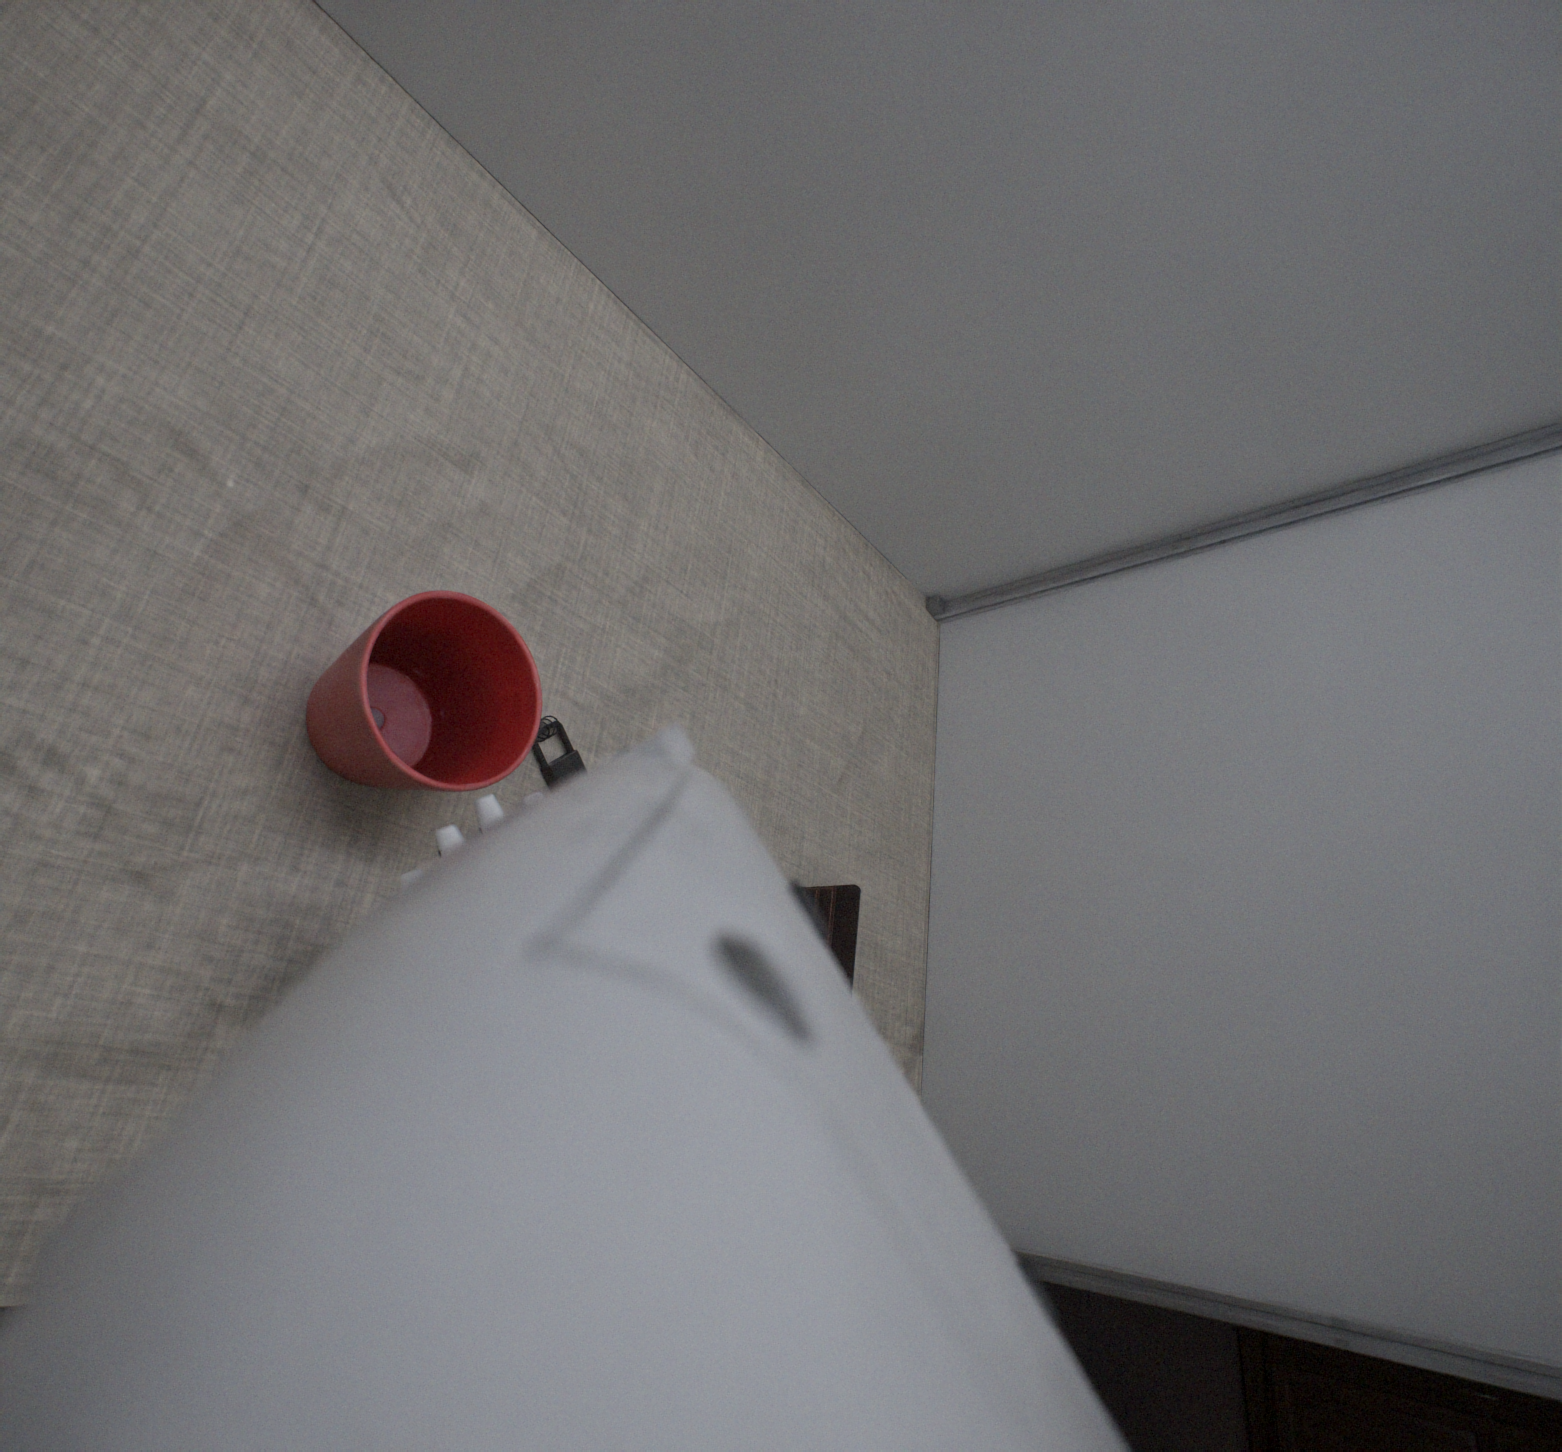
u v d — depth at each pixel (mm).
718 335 781
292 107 546
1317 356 725
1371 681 789
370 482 542
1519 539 759
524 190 675
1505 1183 610
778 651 849
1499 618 745
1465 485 803
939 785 1045
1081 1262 739
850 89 581
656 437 764
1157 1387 3284
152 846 418
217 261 492
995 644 1074
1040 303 712
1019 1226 797
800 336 771
